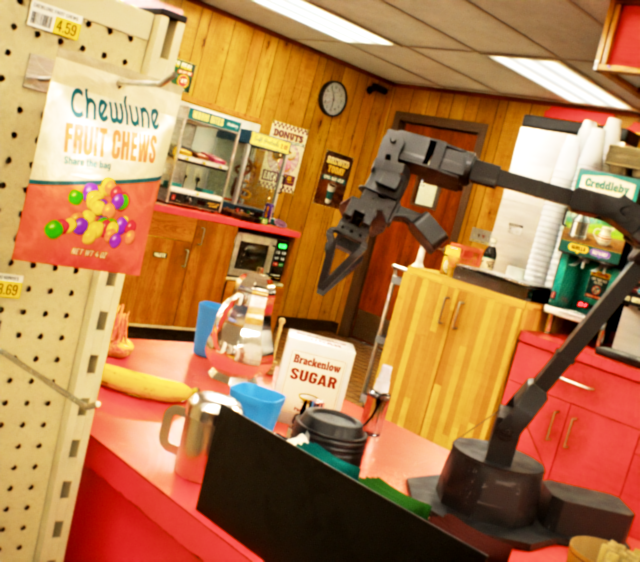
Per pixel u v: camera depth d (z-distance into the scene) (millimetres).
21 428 878
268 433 801
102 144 676
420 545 664
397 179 1053
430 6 4402
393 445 1300
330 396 1262
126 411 1129
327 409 1094
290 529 767
